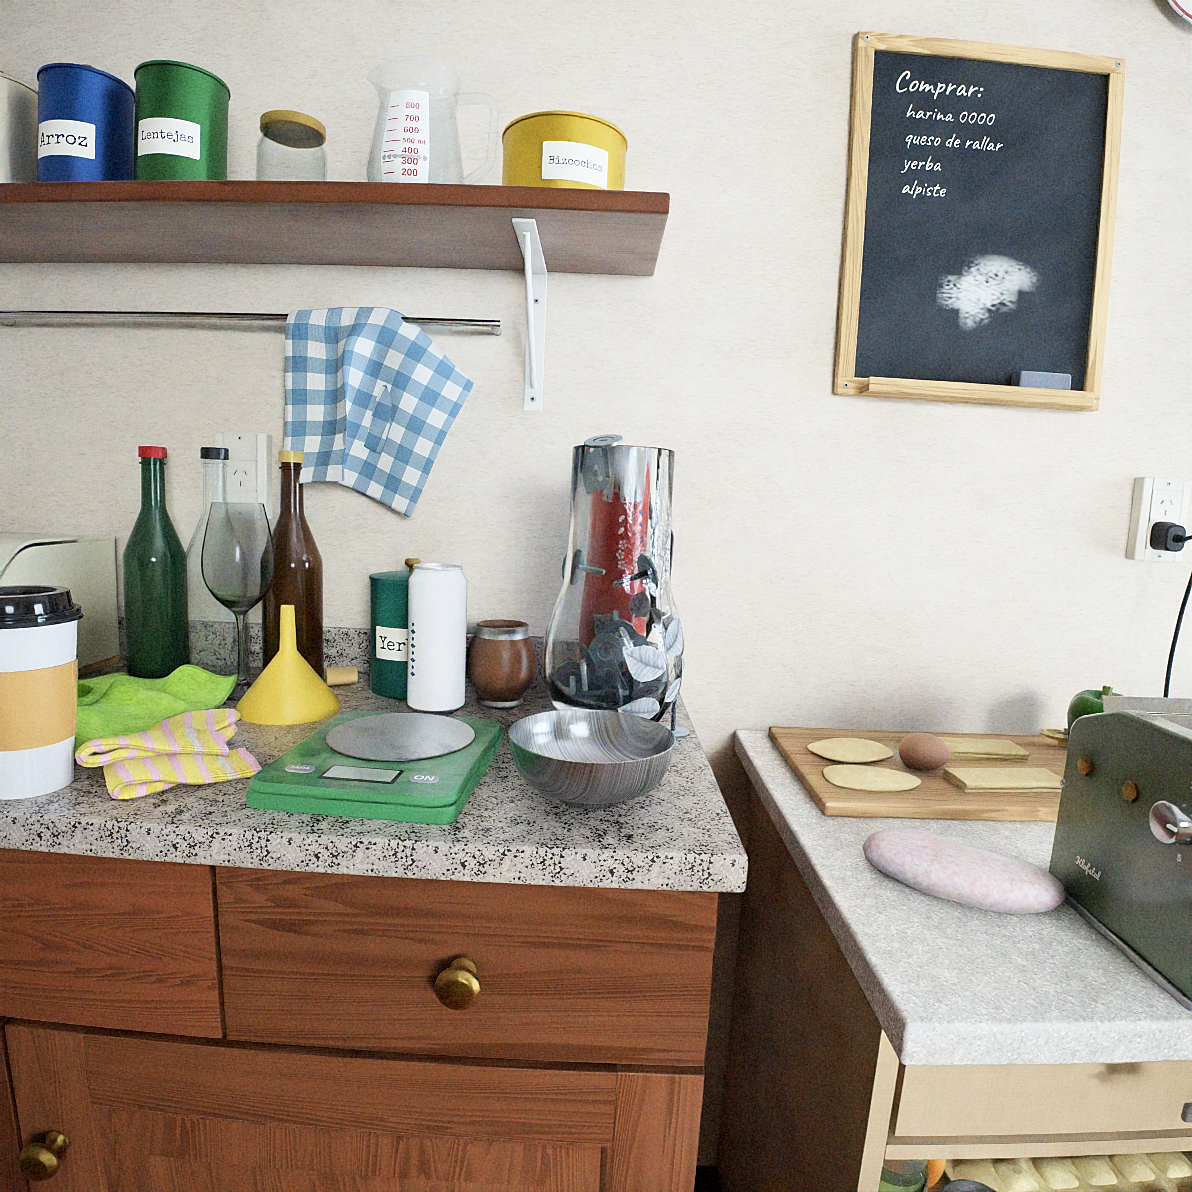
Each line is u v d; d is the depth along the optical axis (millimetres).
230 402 977
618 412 977
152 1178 593
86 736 682
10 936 562
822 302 957
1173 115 921
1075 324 948
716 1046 1101
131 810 549
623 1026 569
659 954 560
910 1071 555
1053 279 941
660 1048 571
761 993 917
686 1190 590
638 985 564
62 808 544
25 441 984
